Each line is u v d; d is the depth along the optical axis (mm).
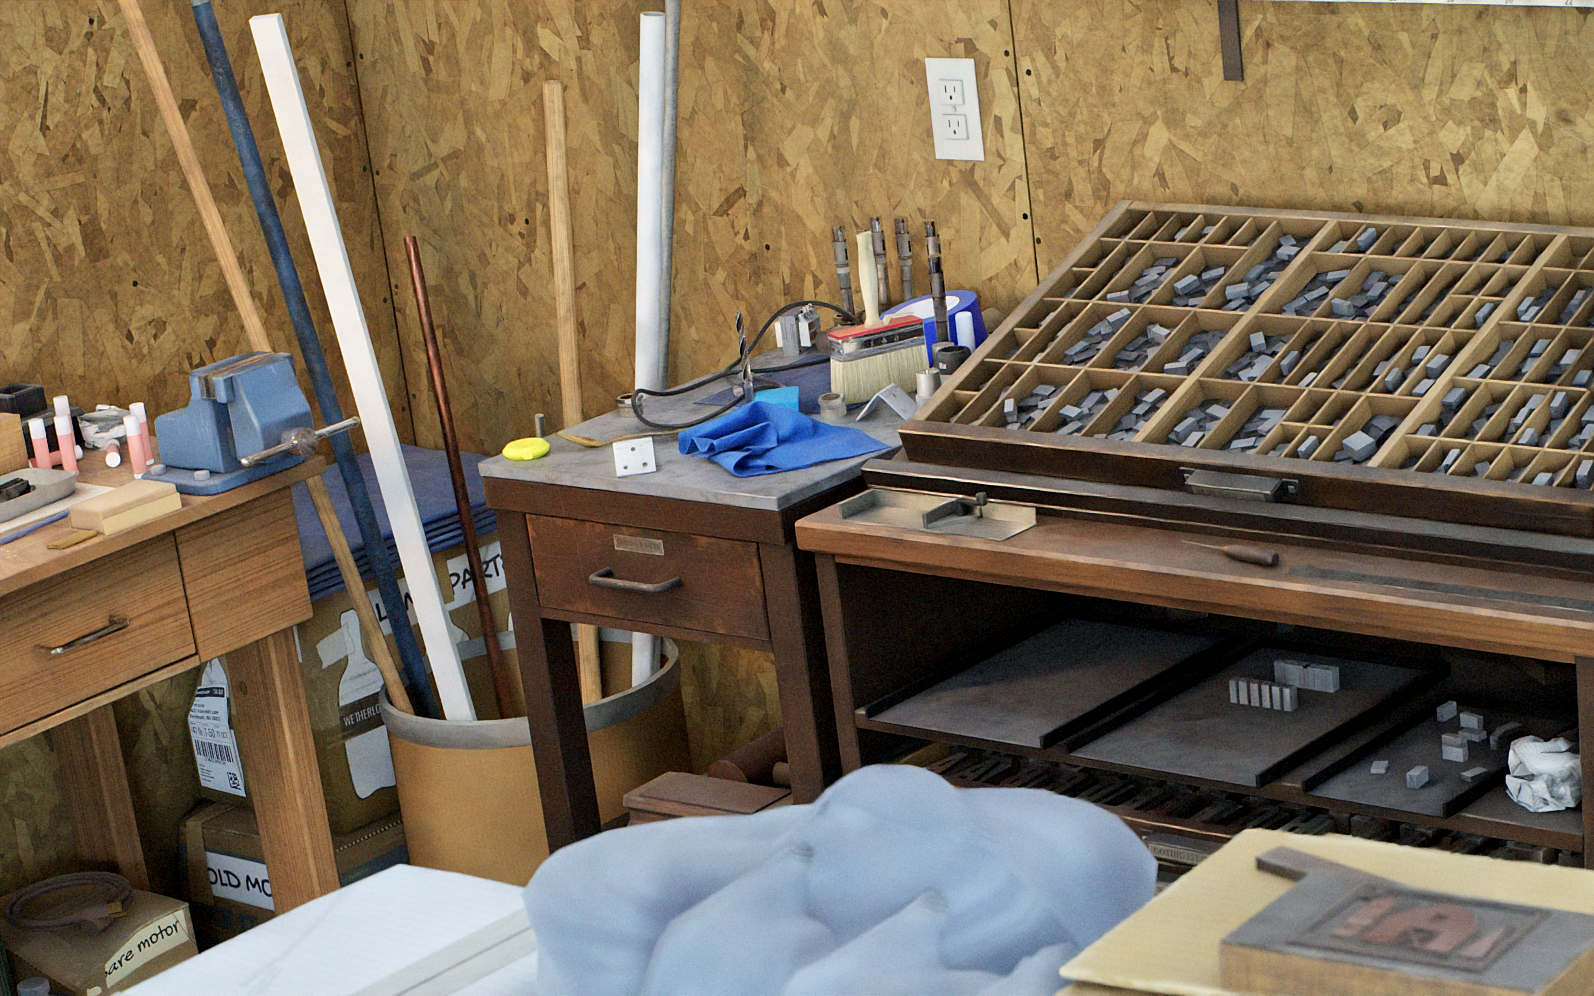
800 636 3521
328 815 4303
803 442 3626
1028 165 3889
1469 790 3103
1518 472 3123
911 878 1558
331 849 4016
